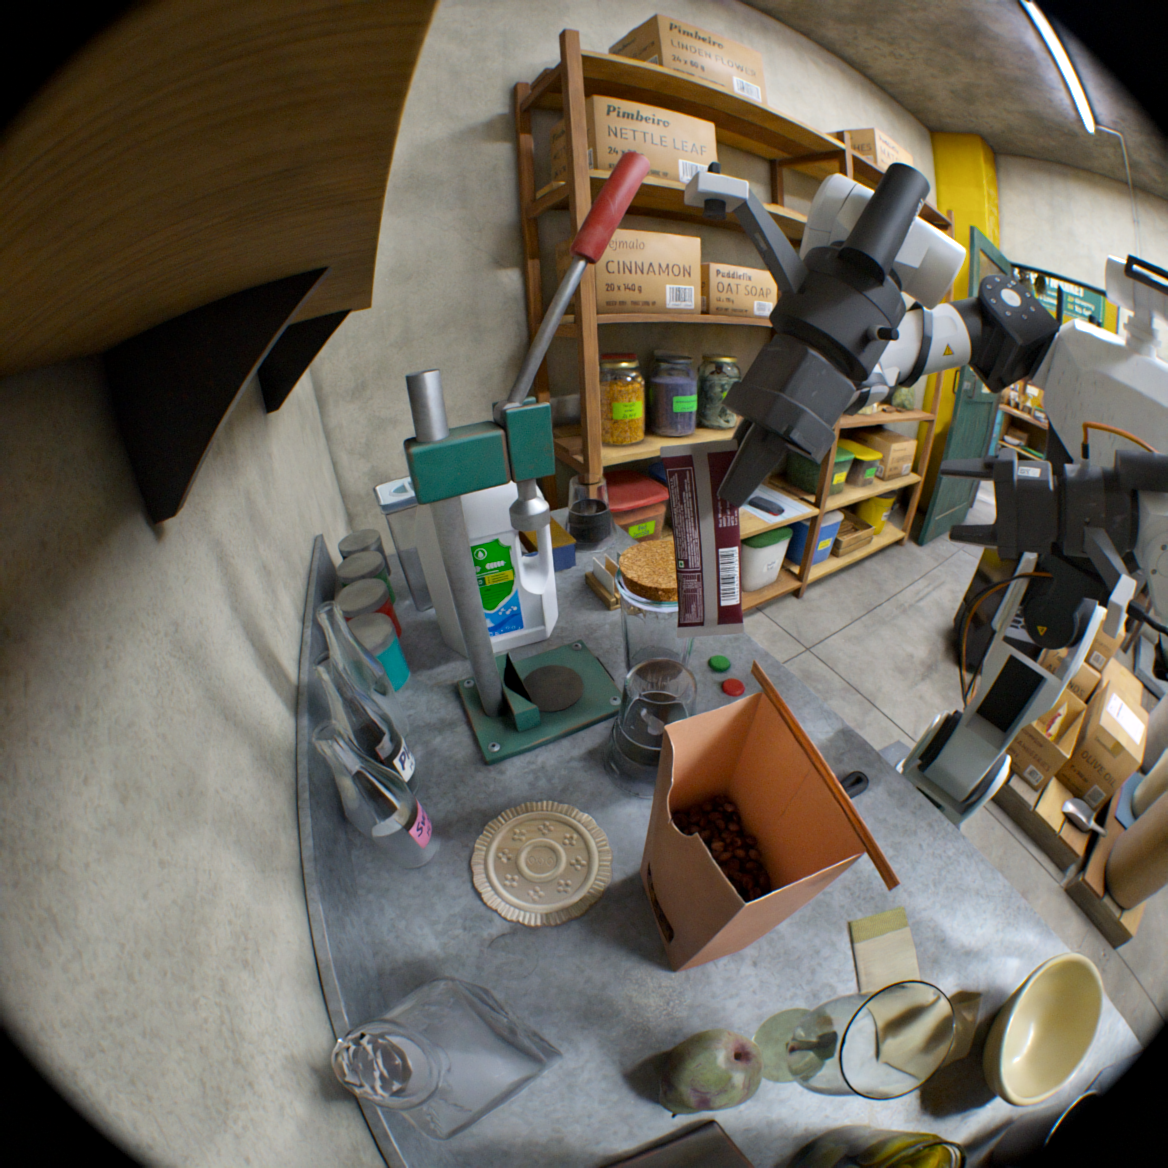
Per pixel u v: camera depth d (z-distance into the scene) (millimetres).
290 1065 106
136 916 87
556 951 300
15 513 82
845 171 971
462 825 410
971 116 841
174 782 170
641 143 793
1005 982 160
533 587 608
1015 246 1424
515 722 492
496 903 335
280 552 537
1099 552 197
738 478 310
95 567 147
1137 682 837
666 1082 170
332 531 998
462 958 291
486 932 314
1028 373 369
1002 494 290
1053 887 631
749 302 1210
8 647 71
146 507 213
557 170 954
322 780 388
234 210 71
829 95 1050
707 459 320
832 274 224
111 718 134
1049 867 697
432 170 892
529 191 1009
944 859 304
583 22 676
